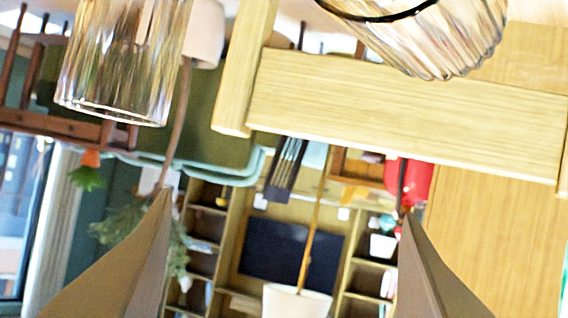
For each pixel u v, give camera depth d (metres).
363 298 6.167
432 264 0.206
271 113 0.778
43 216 6.524
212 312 6.789
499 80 1.582
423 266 0.206
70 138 4.060
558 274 1.472
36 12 4.630
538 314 1.476
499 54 1.590
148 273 0.198
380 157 4.074
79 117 4.452
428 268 0.204
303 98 0.770
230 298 6.915
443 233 1.584
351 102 0.755
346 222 6.575
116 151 3.995
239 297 6.654
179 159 4.136
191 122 4.121
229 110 0.785
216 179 4.166
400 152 0.735
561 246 1.478
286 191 3.771
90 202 7.418
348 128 0.753
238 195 6.875
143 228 0.206
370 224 6.490
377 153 4.555
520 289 1.499
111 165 7.640
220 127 0.786
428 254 0.211
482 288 1.532
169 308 6.891
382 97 0.747
